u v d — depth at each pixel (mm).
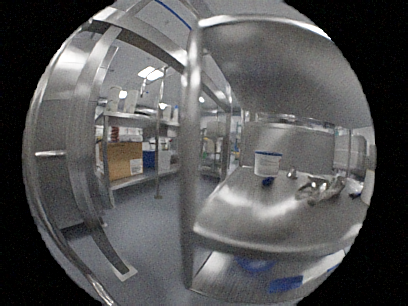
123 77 2573
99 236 204
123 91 3647
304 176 382
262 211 175
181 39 1406
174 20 823
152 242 536
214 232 132
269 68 171
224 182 331
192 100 113
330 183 130
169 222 778
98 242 192
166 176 1962
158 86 3754
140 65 2175
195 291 165
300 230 97
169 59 428
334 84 75
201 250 521
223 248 109
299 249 60
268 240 101
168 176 1972
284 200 203
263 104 414
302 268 127
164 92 4408
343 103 98
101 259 246
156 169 1113
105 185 781
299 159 683
